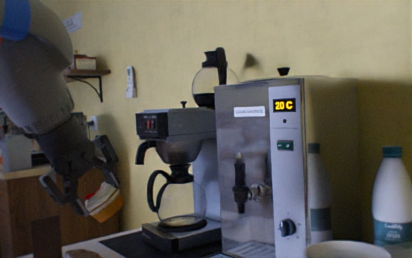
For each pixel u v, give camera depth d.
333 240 0.945
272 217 0.944
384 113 1.009
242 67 1.401
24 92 0.629
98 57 2.360
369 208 1.061
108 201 0.732
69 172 0.712
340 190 0.964
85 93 2.561
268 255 0.961
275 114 0.913
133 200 2.142
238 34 1.405
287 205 0.909
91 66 2.252
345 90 0.976
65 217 2.071
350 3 1.060
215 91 1.048
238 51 1.411
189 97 1.667
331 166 0.937
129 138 2.127
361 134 1.063
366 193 1.064
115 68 2.195
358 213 1.023
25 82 0.623
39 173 1.989
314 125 0.890
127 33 2.054
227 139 1.029
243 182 0.920
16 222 1.935
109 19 2.205
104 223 2.194
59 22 0.631
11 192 1.922
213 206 1.304
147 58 1.915
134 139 2.083
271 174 0.936
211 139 1.285
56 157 0.691
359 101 1.060
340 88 0.960
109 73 2.232
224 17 1.457
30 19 0.556
